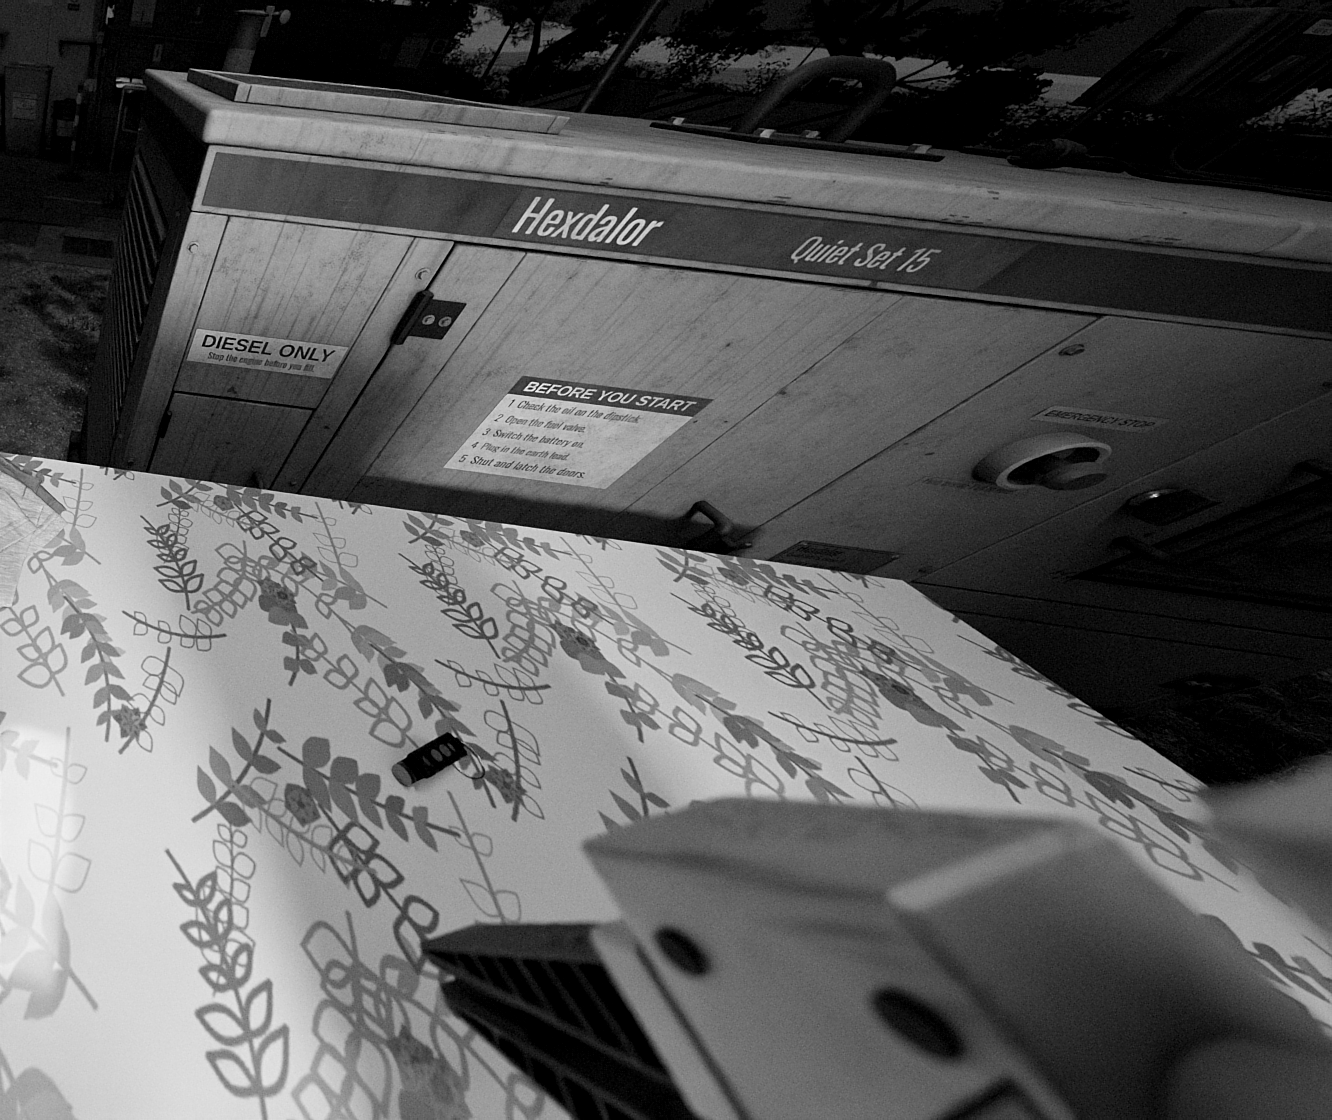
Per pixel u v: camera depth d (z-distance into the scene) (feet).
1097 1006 0.196
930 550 2.372
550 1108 0.881
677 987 0.290
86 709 1.345
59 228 13.750
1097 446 1.885
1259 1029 0.194
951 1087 0.206
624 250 1.712
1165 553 2.119
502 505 2.509
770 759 1.382
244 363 2.169
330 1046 0.917
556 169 1.561
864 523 2.318
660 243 1.686
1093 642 2.626
